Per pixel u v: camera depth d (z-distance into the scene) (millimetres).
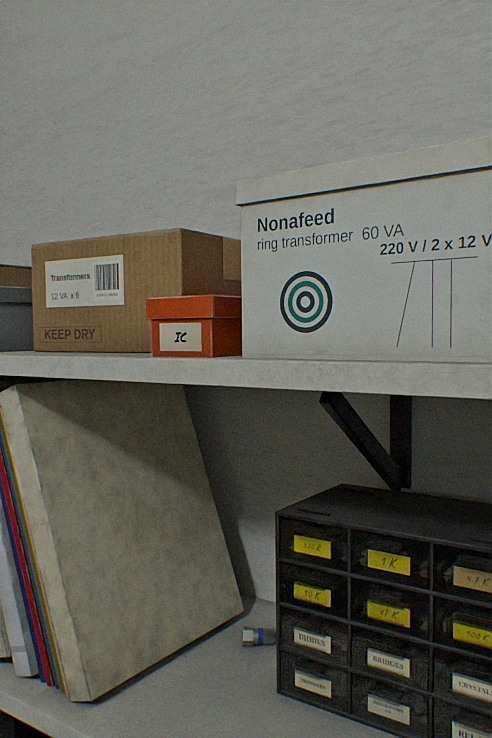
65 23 1088
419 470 778
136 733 614
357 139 801
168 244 642
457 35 726
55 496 687
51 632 688
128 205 1028
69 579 670
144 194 1007
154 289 654
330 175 458
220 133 918
